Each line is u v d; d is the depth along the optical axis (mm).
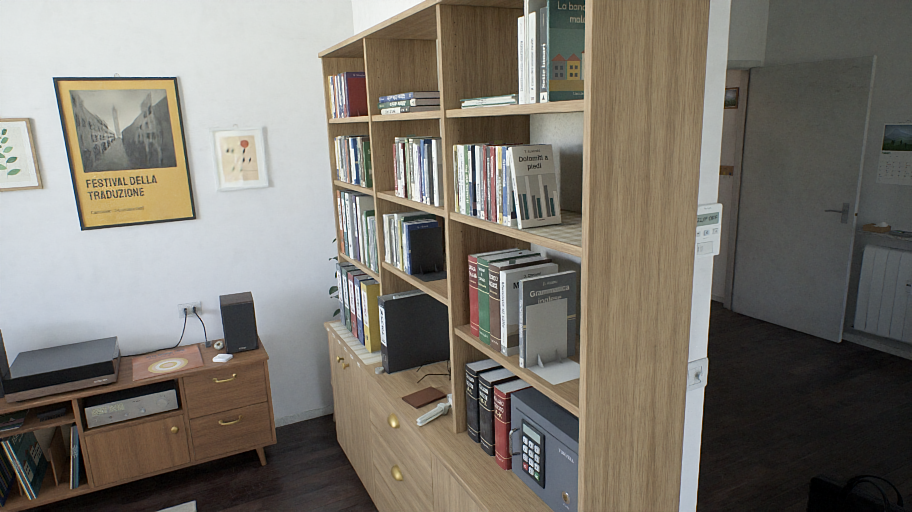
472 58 1697
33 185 2768
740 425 3352
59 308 2917
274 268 3353
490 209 1564
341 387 2957
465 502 1704
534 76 1305
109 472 2750
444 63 1662
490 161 1527
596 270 1202
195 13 2934
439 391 2210
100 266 2962
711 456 3063
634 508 1398
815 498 2435
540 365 1524
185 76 2968
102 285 2982
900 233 3930
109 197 2916
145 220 3007
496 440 1735
